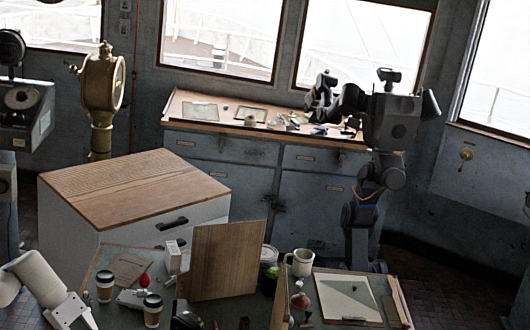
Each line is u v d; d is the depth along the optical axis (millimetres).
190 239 3045
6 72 4159
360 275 2419
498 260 4051
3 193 3116
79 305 1516
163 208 2854
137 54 4116
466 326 3618
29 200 4269
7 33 3051
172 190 3033
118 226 2686
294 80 4037
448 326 3595
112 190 2947
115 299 2077
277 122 3811
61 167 4456
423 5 3715
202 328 1814
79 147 4392
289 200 3799
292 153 3670
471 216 4060
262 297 2205
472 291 3977
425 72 3902
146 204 2867
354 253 3449
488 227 4022
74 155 4417
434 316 3670
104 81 3367
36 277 1456
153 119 4293
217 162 3692
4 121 2998
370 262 3743
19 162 4438
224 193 3090
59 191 2865
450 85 3880
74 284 2927
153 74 4163
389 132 3032
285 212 3778
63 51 4097
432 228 4230
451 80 3868
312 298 2241
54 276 1490
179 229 2963
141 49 4102
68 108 4270
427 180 4147
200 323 1810
